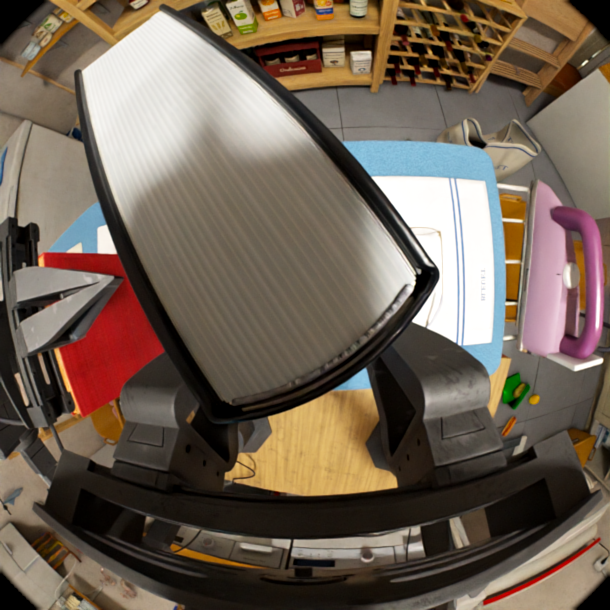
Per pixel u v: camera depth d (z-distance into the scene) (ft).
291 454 2.003
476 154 1.003
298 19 2.089
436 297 1.129
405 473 0.214
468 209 1.046
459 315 1.124
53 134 2.305
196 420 0.296
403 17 2.046
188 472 0.188
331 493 2.025
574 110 1.866
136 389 0.194
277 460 2.030
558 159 3.042
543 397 3.963
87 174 3.374
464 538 2.675
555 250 0.856
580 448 3.511
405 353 0.223
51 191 2.632
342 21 2.034
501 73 2.523
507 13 1.231
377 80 3.245
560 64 1.547
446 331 1.143
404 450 0.222
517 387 3.879
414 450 0.195
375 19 1.967
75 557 2.059
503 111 3.275
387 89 3.578
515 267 3.507
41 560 1.188
